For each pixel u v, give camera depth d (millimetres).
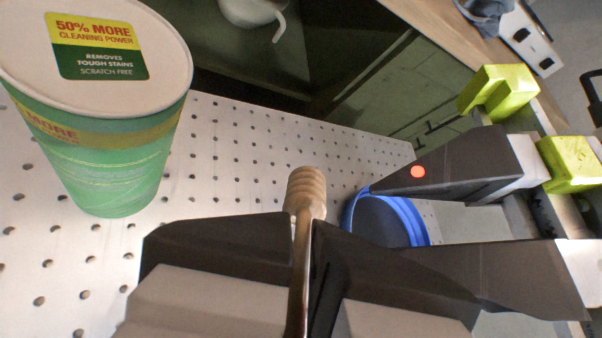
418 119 777
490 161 105
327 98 690
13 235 185
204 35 618
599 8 916
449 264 94
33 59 86
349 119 745
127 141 111
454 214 1246
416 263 62
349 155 435
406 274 50
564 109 960
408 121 793
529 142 112
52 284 187
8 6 88
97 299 197
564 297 81
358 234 370
